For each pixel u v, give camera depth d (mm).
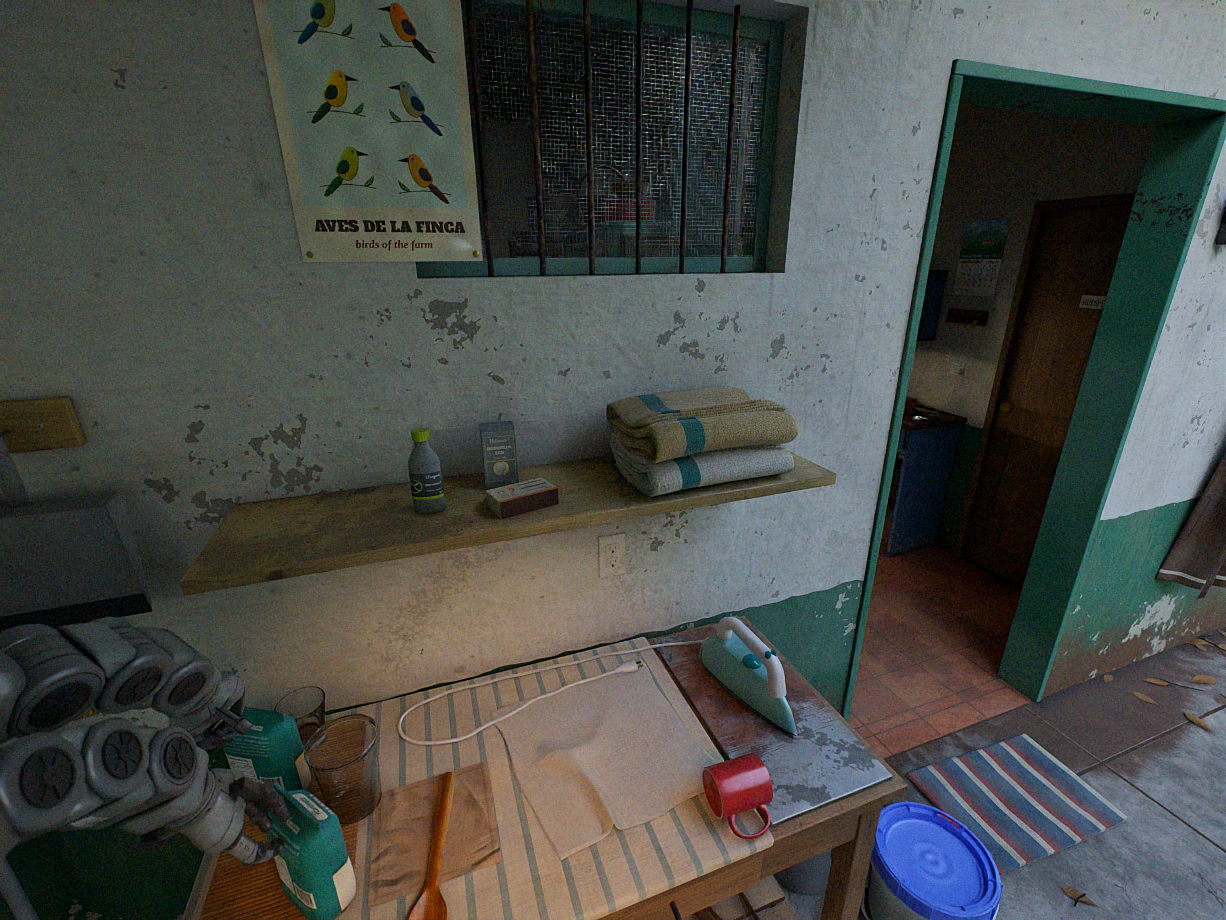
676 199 1635
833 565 1618
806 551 1560
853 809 977
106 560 888
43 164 779
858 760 1058
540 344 1107
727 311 1229
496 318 1061
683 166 1129
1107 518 2058
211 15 790
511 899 829
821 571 1608
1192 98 1500
